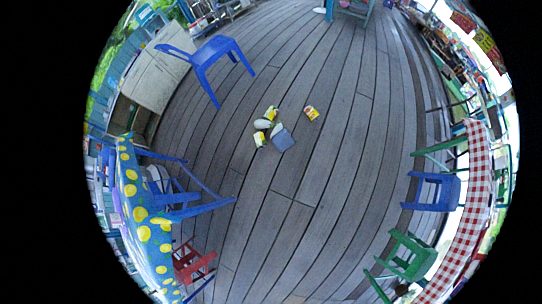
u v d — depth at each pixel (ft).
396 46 4.036
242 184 2.656
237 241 2.241
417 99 3.172
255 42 3.931
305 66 3.436
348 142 2.829
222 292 1.468
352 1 3.875
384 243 2.108
